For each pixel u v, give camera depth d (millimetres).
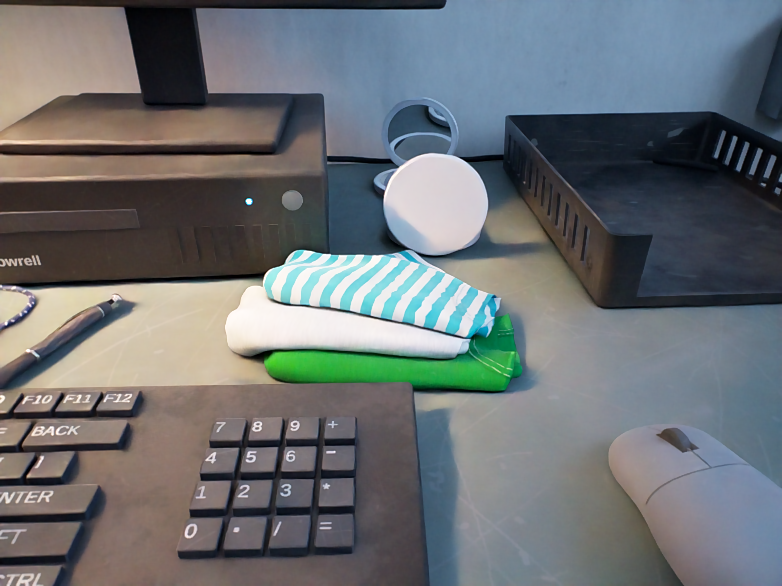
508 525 300
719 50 763
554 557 285
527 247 571
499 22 730
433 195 526
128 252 489
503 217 632
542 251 564
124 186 463
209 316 464
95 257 489
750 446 349
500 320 449
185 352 424
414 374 382
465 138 796
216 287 502
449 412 371
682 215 628
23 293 488
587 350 428
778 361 419
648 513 285
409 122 712
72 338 433
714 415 371
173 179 464
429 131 714
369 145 793
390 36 730
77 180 458
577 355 423
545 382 397
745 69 776
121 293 493
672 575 278
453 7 719
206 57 729
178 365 411
